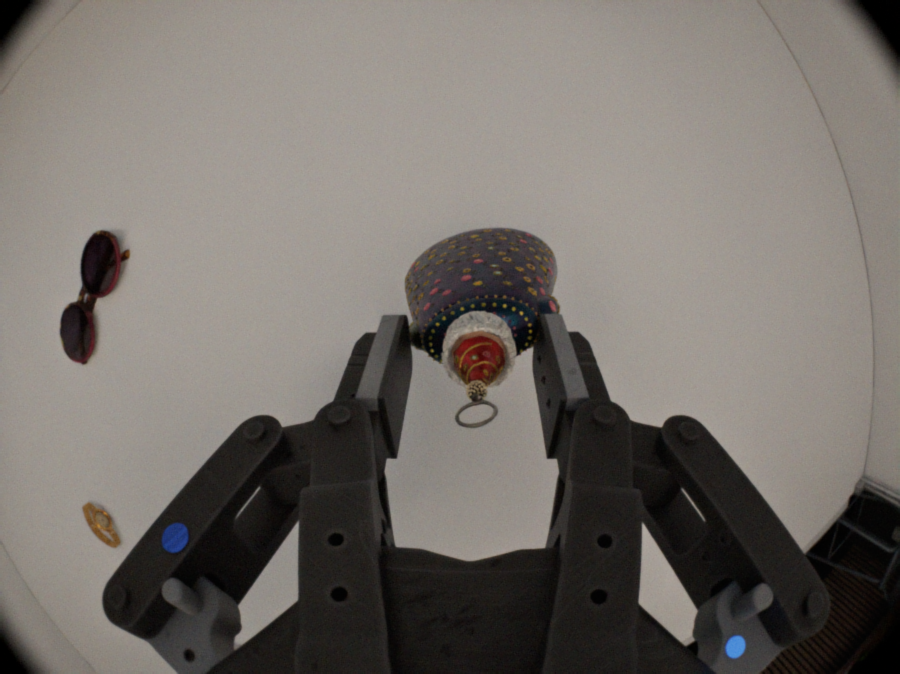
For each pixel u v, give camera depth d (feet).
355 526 0.173
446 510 1.016
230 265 0.913
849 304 1.028
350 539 0.167
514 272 0.398
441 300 0.377
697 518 0.230
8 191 0.787
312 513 0.178
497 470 1.008
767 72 0.896
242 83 0.848
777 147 0.936
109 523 0.958
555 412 0.282
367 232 0.923
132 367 0.926
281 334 0.941
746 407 1.036
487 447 0.999
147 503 0.979
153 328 0.918
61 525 0.978
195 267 0.907
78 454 0.947
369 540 0.166
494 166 0.917
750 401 1.035
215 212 0.893
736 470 0.192
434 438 0.989
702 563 0.182
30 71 0.688
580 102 0.903
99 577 1.015
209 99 0.847
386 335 0.338
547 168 0.923
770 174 0.948
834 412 1.083
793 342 1.023
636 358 0.992
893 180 0.654
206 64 0.827
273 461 0.236
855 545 3.730
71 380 0.916
